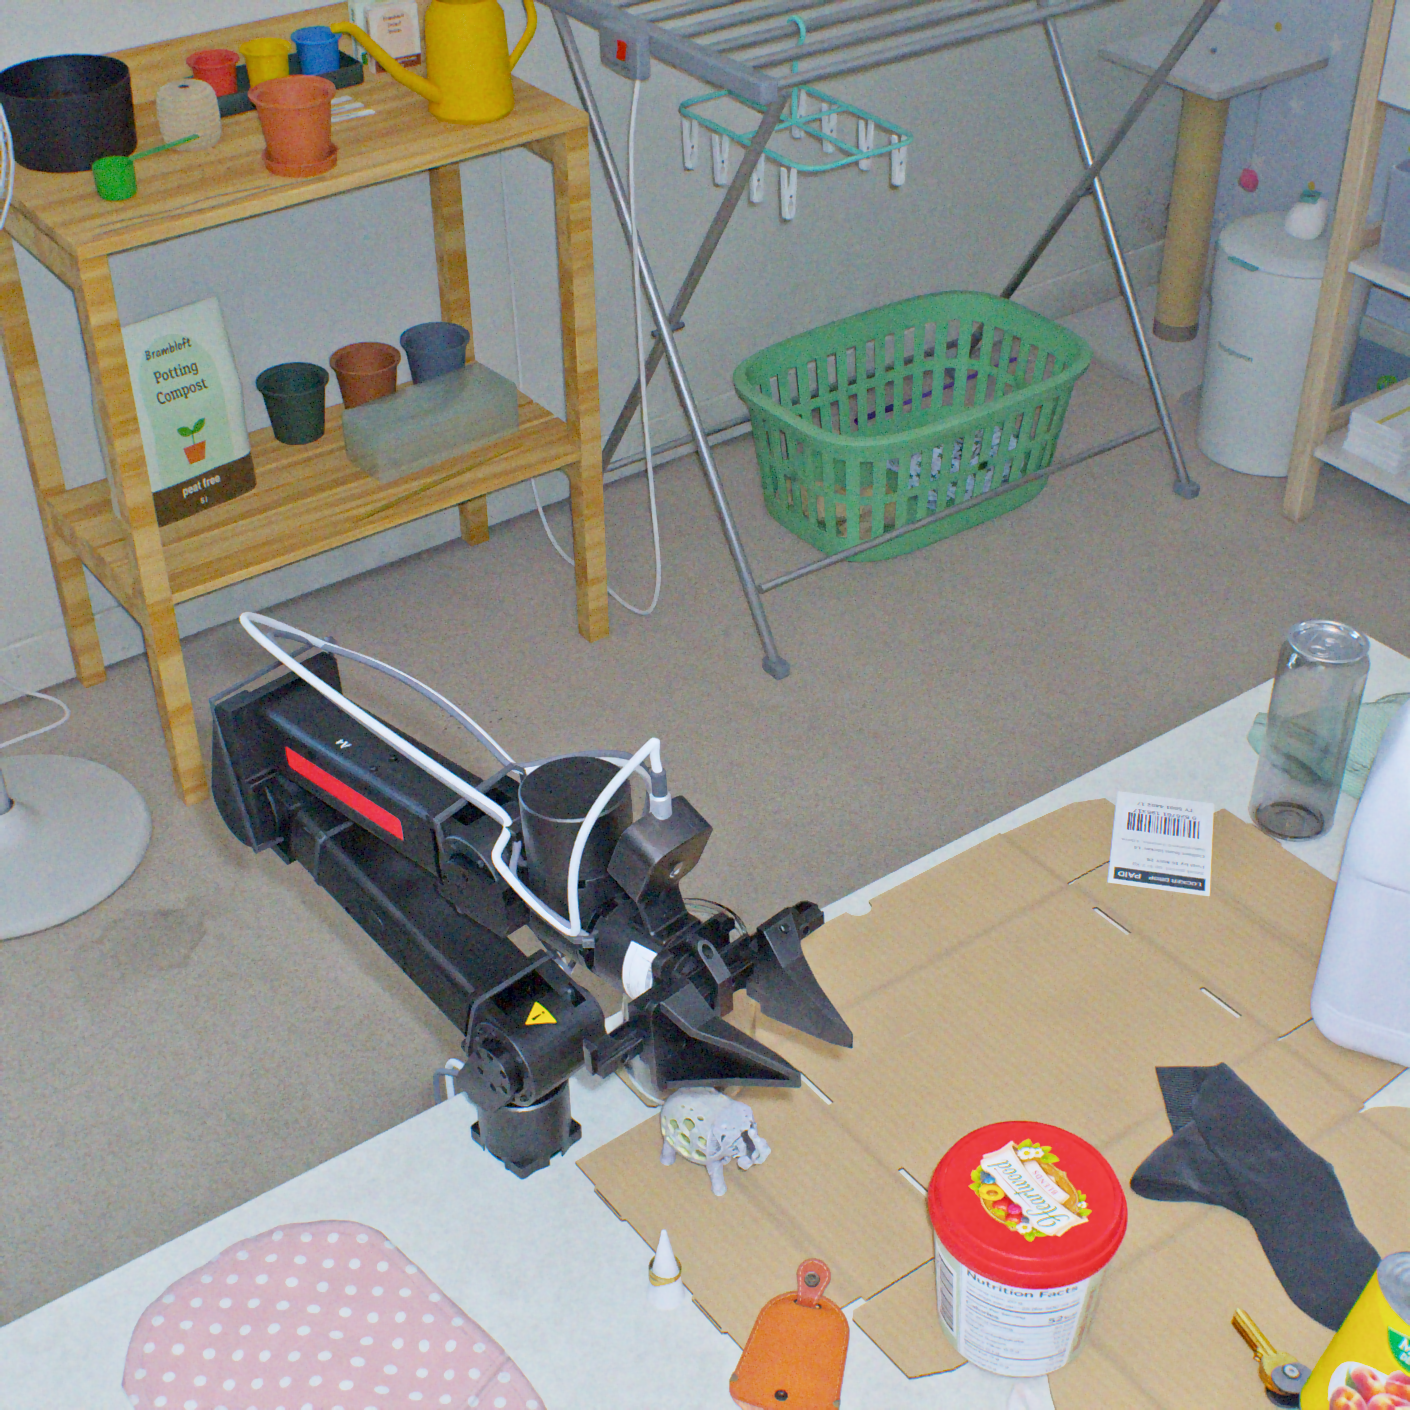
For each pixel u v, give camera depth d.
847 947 1.533
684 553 3.381
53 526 2.924
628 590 3.293
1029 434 3.583
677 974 1.131
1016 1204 1.195
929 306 3.580
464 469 2.931
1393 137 3.682
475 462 2.945
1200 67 3.587
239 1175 2.330
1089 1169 1.215
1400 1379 1.127
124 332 2.699
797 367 3.467
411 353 3.063
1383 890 1.344
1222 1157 1.351
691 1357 1.249
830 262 3.647
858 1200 1.341
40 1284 2.210
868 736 2.979
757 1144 1.311
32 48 2.640
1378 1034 1.407
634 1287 1.290
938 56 3.567
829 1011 1.104
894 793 2.873
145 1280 1.298
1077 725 2.996
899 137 3.603
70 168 2.543
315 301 3.064
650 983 1.129
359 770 1.288
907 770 2.915
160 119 2.588
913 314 3.572
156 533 2.620
